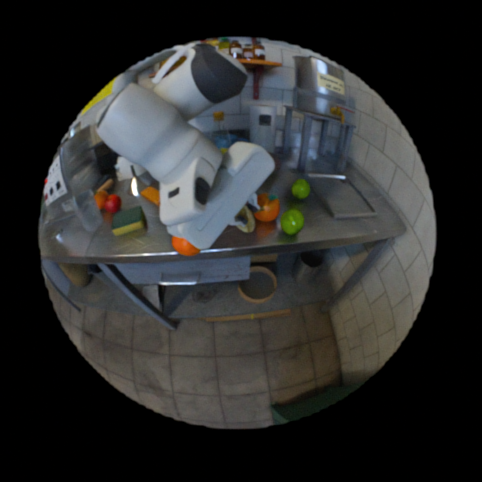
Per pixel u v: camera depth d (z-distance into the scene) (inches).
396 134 13.60
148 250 15.18
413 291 13.72
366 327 25.10
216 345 38.07
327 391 22.28
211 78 5.68
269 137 26.40
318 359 33.32
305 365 32.73
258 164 11.02
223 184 10.25
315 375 30.00
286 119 25.11
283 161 27.44
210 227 11.60
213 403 25.88
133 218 16.42
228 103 26.07
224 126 29.50
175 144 6.85
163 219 8.36
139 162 6.96
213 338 39.39
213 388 29.45
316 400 18.33
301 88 17.15
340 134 30.32
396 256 19.62
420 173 10.81
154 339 37.85
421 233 13.17
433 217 8.93
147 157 6.70
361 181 24.40
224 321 42.70
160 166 7.28
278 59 18.38
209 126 29.17
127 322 40.17
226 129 30.00
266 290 39.98
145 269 19.32
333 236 16.03
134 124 5.21
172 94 6.48
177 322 42.00
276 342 38.21
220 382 30.83
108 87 14.98
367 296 26.88
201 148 7.68
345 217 17.49
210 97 6.97
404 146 12.83
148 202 20.30
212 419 20.83
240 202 11.88
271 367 33.48
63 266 29.21
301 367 32.50
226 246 15.47
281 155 29.28
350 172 26.38
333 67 10.85
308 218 17.81
